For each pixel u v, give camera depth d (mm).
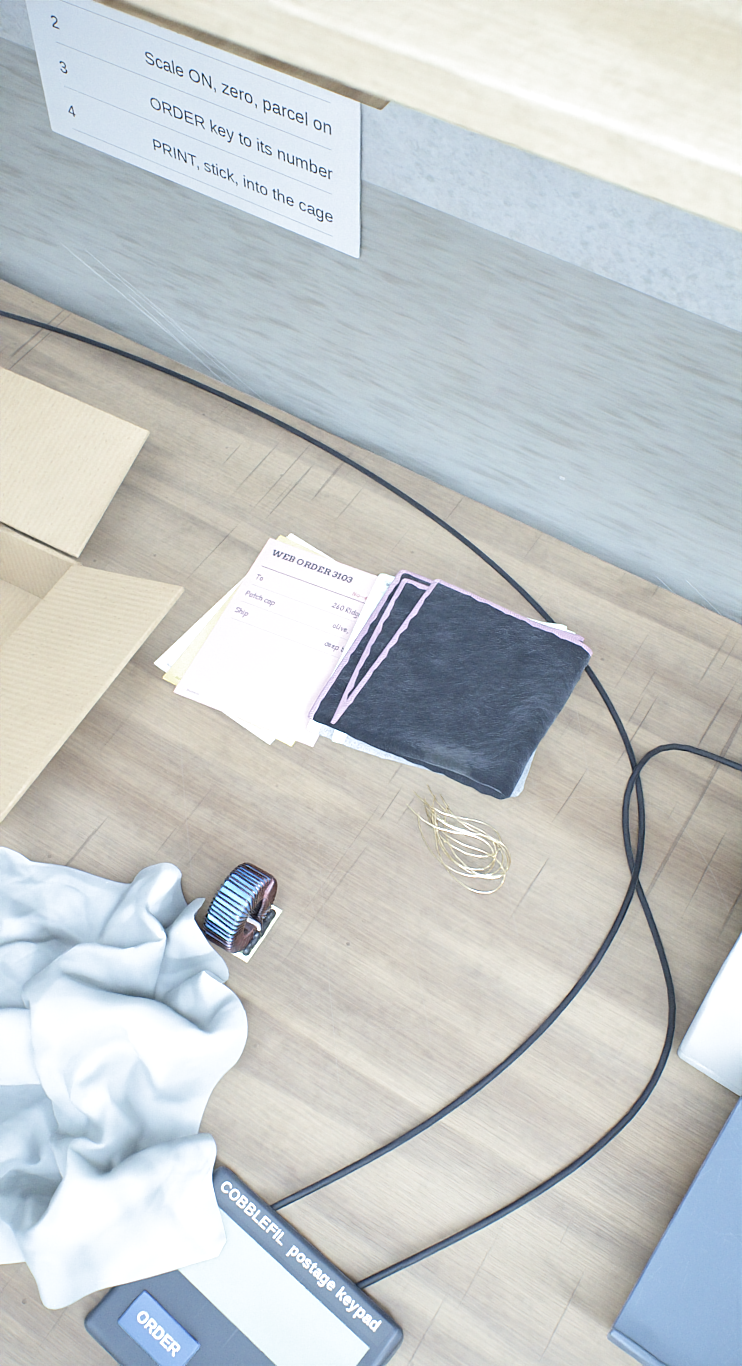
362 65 458
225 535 1009
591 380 903
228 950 798
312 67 470
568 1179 754
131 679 938
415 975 819
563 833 872
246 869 802
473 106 445
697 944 830
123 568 992
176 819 878
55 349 1118
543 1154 761
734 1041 728
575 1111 774
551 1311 716
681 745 900
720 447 883
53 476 919
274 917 833
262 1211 723
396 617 948
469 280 899
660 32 448
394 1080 784
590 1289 722
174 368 1106
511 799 886
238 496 1030
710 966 822
